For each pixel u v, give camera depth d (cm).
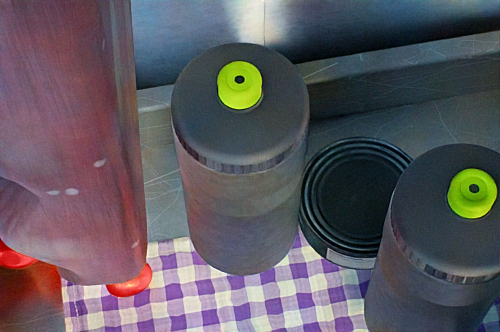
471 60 78.9
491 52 78.6
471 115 83.1
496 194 56.9
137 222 20.4
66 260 20.9
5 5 13.5
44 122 16.3
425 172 59.4
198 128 60.6
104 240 20.2
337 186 77.6
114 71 17.1
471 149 60.0
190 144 60.7
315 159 78.3
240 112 60.3
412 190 59.0
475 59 78.8
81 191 18.5
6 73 15.2
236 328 76.7
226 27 77.0
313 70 77.9
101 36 15.4
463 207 56.6
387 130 82.7
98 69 15.6
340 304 77.3
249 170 61.1
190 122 60.8
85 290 77.9
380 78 78.8
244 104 59.9
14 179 18.0
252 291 77.7
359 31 80.4
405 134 82.6
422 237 58.0
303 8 76.4
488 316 76.9
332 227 76.3
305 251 78.9
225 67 59.8
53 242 20.1
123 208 19.4
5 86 15.6
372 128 82.8
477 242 57.6
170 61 79.7
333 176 77.9
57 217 19.3
